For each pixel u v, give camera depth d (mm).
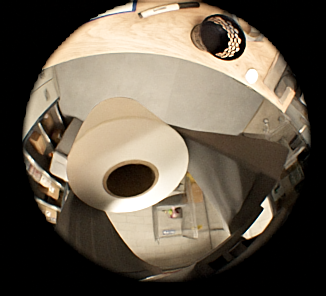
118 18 114
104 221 53
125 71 943
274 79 213
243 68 222
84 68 792
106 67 862
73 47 133
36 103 504
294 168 2361
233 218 52
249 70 218
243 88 1131
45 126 862
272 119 1554
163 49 196
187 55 210
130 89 1109
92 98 1096
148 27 148
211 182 58
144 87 1114
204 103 1319
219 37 160
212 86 1140
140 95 1181
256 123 1624
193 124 1571
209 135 52
